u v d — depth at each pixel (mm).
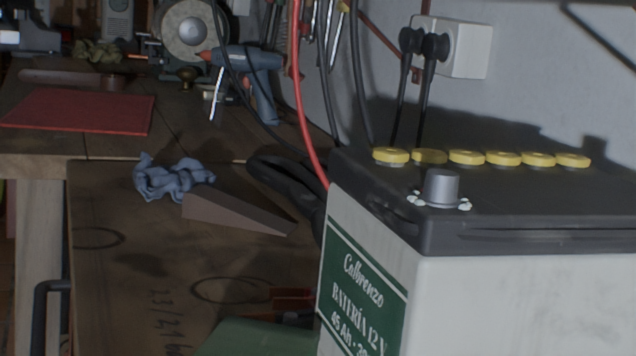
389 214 474
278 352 530
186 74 1832
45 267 1209
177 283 734
